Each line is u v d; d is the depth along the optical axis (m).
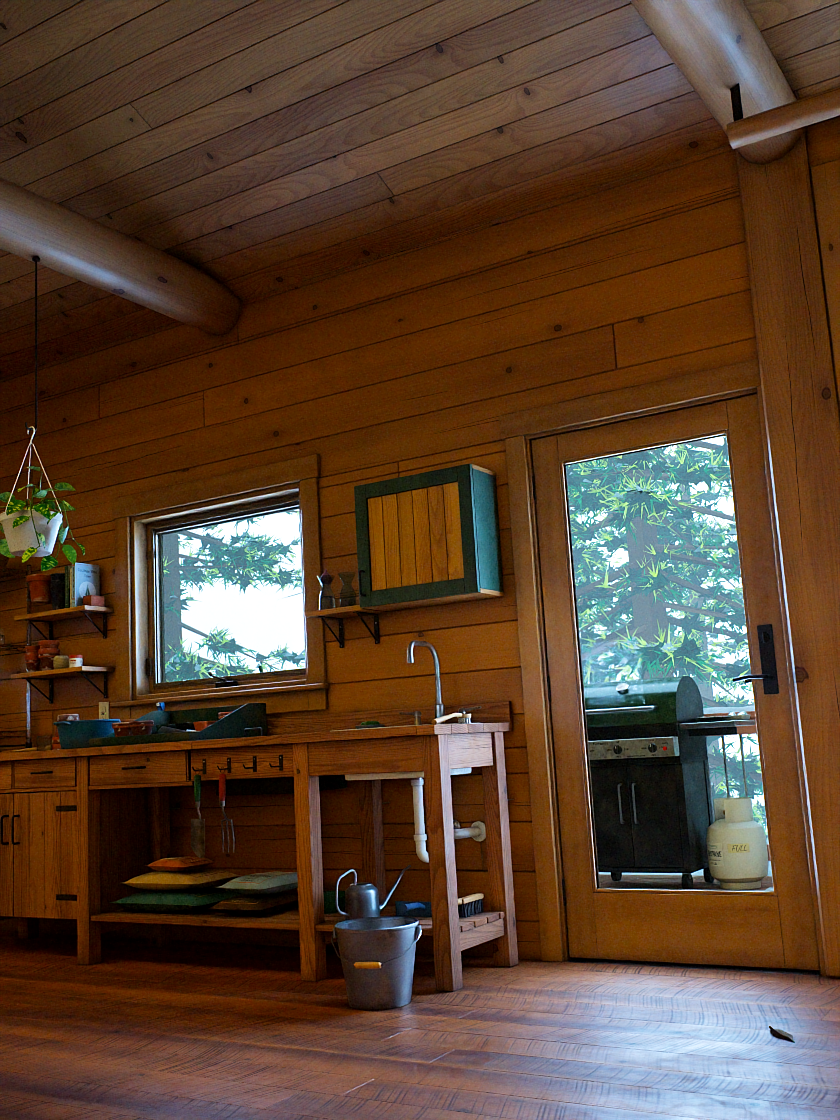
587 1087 2.738
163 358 5.771
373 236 5.012
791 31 3.866
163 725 5.192
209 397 5.572
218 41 4.252
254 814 5.138
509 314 4.731
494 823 4.327
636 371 4.404
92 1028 3.635
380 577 4.665
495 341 4.752
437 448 4.844
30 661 5.811
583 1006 3.556
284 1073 3.003
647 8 3.272
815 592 3.913
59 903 4.908
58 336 6.004
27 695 5.933
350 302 5.179
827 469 3.939
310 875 4.230
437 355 4.897
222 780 4.440
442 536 4.531
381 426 5.011
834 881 3.776
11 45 4.413
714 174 4.327
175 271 5.141
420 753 4.047
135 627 5.665
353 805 4.864
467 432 4.775
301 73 4.320
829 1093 2.593
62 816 4.958
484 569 4.478
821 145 4.123
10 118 4.738
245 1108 2.726
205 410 5.577
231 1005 3.855
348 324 5.172
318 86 4.360
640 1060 2.938
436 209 4.817
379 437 5.010
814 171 4.094
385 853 4.753
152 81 4.460
